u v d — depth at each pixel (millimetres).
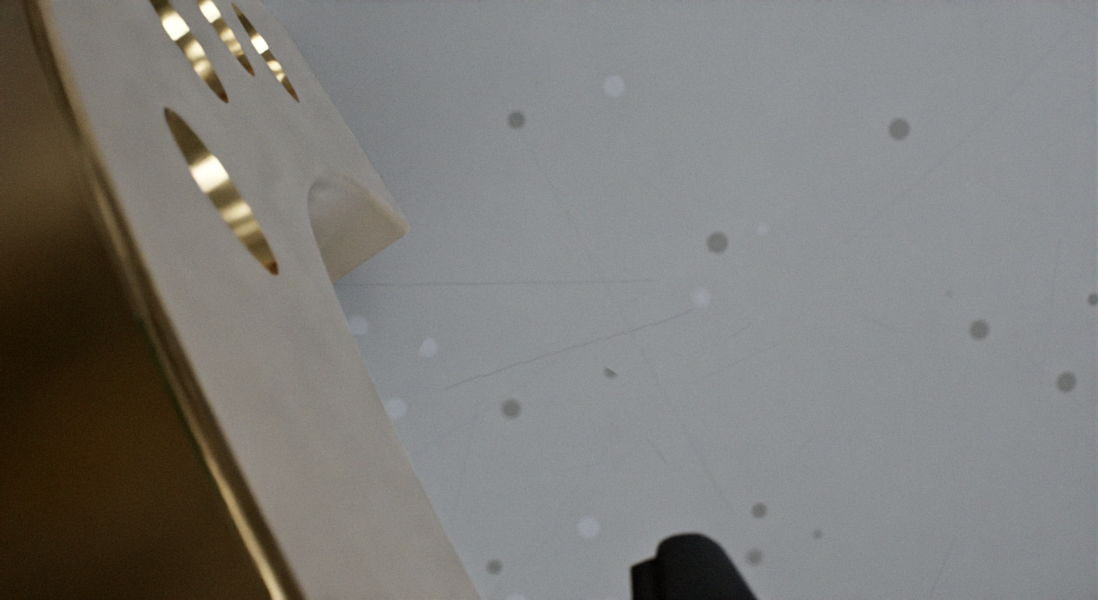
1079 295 182
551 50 176
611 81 177
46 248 65
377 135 177
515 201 179
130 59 85
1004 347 183
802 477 184
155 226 69
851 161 179
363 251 168
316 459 70
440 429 182
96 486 59
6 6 76
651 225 179
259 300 79
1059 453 185
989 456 185
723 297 181
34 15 74
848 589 187
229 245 80
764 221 180
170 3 110
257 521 57
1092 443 185
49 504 60
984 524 186
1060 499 186
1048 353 183
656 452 183
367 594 64
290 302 86
